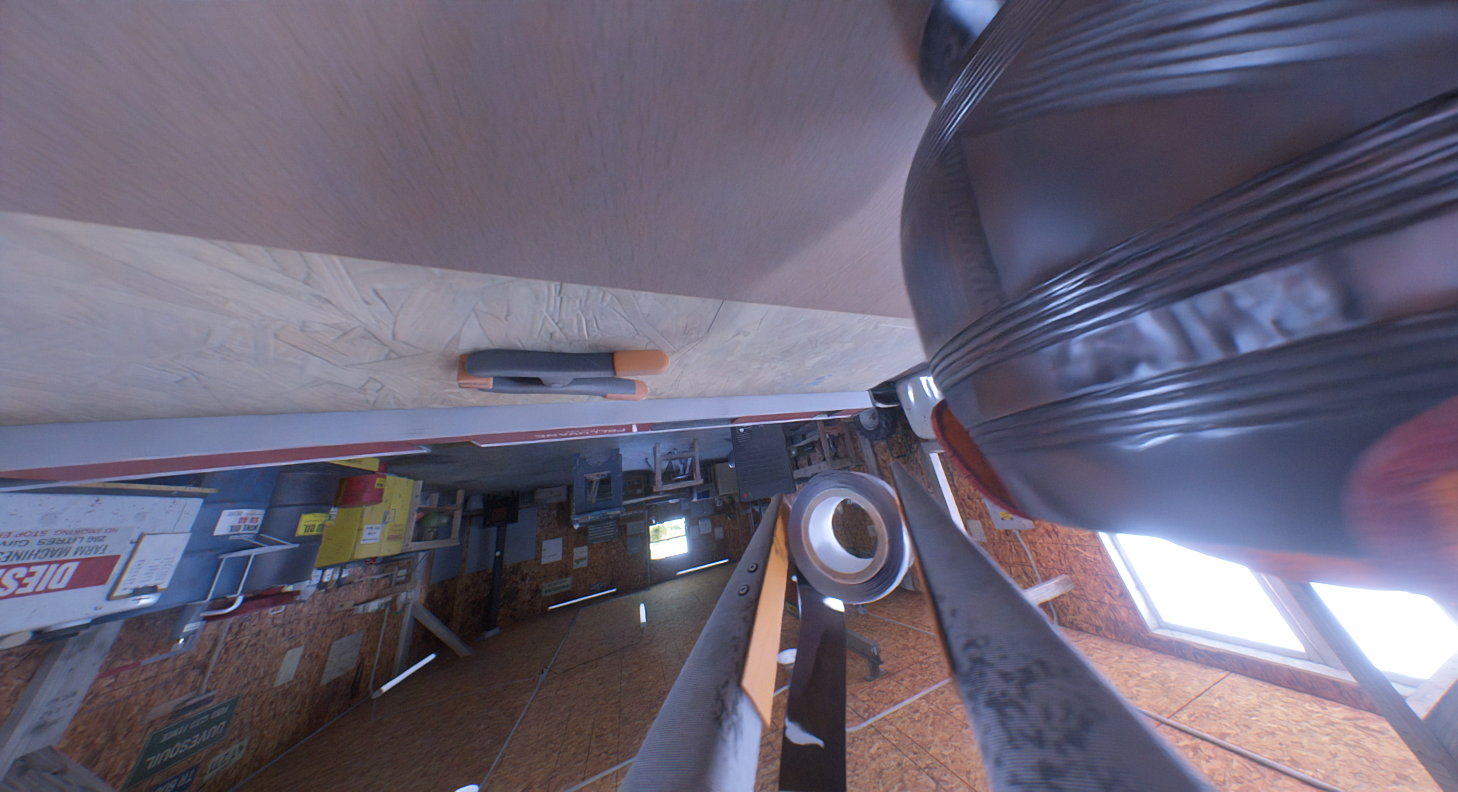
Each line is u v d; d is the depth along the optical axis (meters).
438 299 0.205
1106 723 0.053
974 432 0.086
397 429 0.329
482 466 4.706
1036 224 0.058
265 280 0.175
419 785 2.590
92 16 0.096
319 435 0.308
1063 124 0.055
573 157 0.139
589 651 4.474
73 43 0.100
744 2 0.106
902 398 2.729
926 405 2.626
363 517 3.705
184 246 0.155
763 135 0.144
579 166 0.143
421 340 0.239
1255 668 2.154
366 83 0.111
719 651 0.091
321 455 0.336
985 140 0.067
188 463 0.299
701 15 0.107
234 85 0.109
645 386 0.373
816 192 0.176
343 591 4.309
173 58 0.103
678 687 0.088
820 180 0.170
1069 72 0.055
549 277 0.200
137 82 0.107
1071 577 2.901
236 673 3.264
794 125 0.143
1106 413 0.054
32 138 0.117
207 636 3.059
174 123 0.115
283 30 0.100
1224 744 1.743
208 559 2.383
